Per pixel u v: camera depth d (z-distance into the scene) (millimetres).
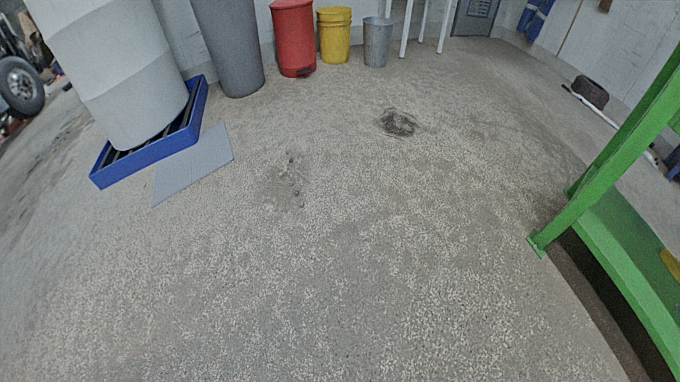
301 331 499
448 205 725
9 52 1478
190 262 599
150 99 805
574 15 1480
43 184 840
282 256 623
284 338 488
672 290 260
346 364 454
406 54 1645
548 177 809
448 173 819
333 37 1335
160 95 851
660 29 739
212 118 1104
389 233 666
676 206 642
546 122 1113
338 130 986
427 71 1448
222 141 962
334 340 487
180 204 738
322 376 438
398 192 764
